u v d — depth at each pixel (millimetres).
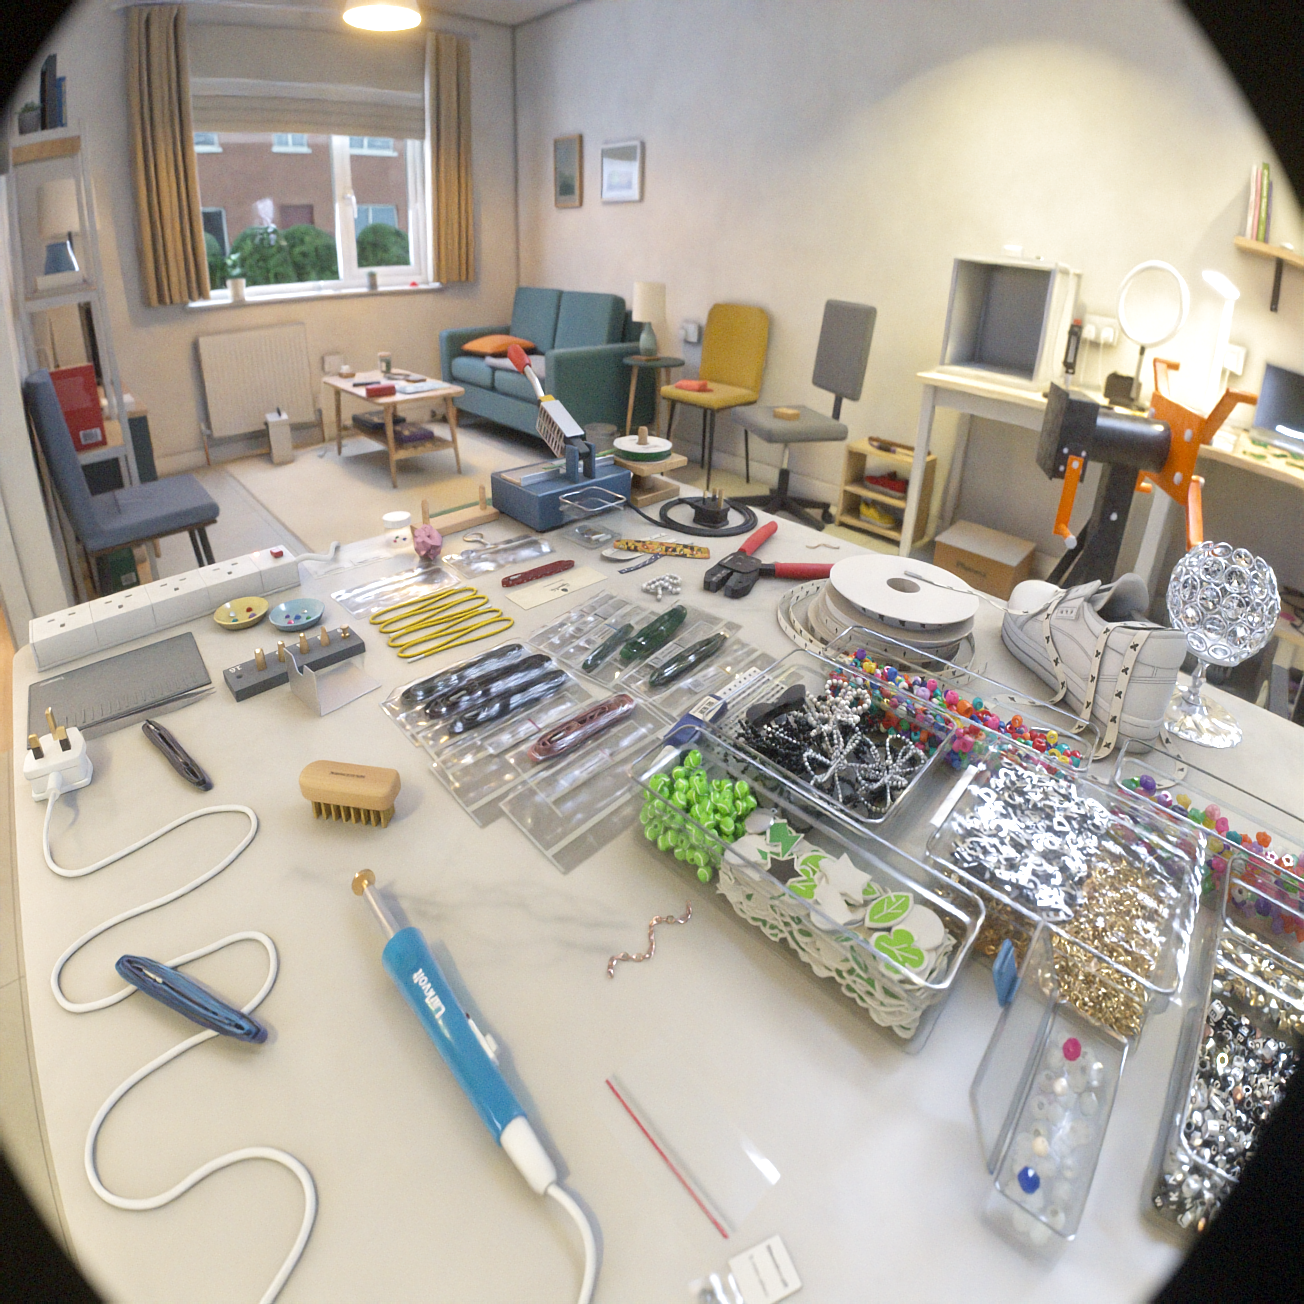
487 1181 295
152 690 609
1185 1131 284
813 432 3080
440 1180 293
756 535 940
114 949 379
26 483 1607
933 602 673
